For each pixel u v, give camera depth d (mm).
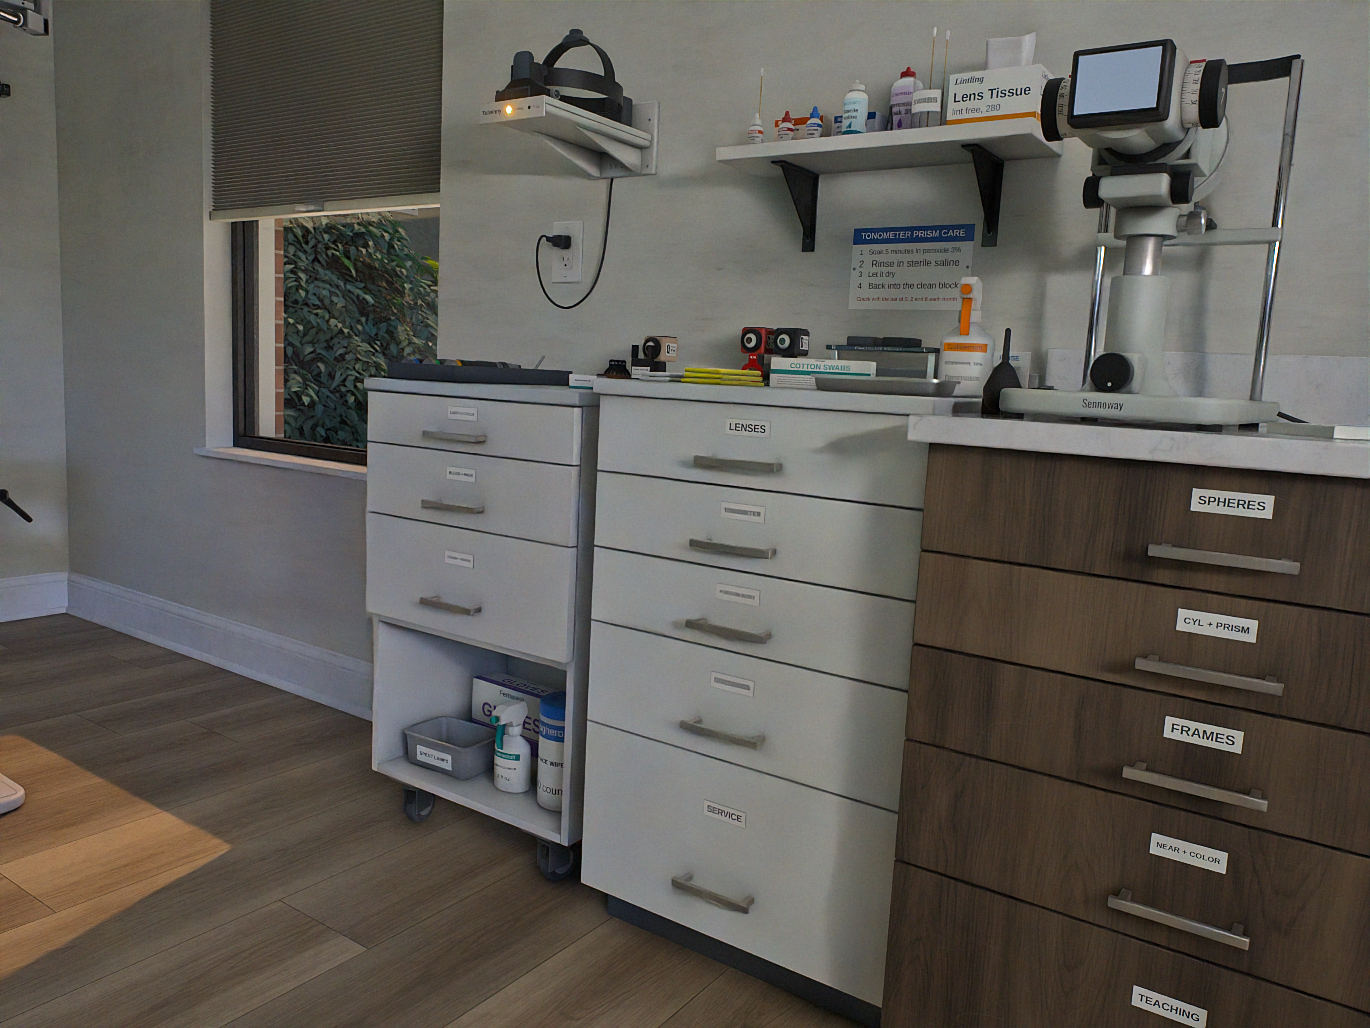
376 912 1668
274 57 2629
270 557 2781
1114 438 1015
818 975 1389
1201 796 994
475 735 2021
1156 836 1049
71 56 3160
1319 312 1371
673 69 1919
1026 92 1428
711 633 1442
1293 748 974
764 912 1430
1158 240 1136
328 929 1611
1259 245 1404
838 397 1288
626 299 2025
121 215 3071
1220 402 1029
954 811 1173
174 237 2919
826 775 1356
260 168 2714
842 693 1333
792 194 1720
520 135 2147
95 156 3128
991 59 1476
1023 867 1132
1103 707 1070
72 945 1533
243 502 2832
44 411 3322
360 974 1498
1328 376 1353
